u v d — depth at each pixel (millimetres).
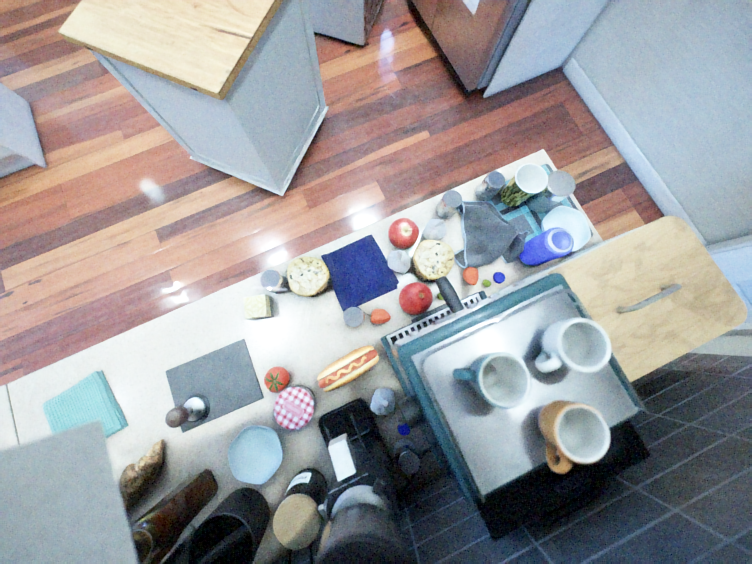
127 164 1783
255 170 1532
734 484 350
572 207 756
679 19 1329
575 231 731
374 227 750
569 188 668
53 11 2010
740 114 1278
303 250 1674
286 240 1686
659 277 535
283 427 600
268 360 687
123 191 1748
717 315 522
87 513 221
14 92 1885
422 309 645
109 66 1116
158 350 692
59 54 1941
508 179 774
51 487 207
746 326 647
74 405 664
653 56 1465
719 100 1319
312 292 671
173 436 656
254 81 1116
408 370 382
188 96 1105
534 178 704
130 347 694
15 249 1681
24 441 655
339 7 1745
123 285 1638
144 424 661
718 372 553
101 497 235
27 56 1938
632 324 519
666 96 1484
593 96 1793
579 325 353
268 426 659
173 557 551
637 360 507
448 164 1775
